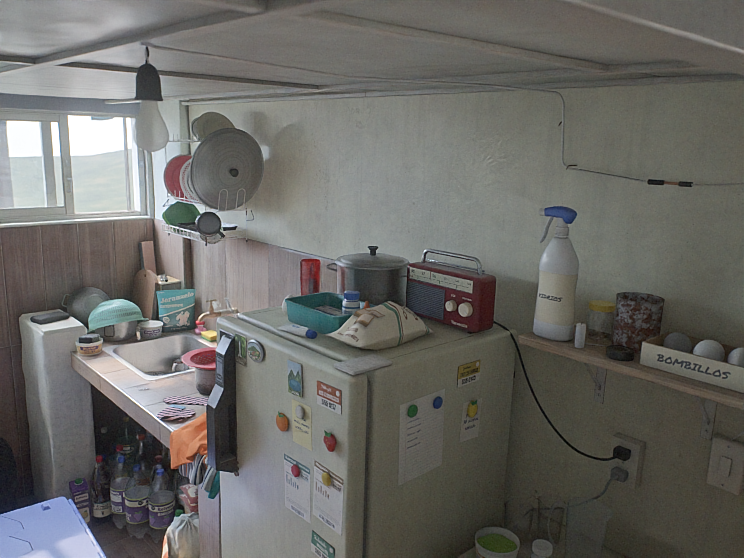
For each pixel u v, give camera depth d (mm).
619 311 1454
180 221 2873
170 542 2355
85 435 2967
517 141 1721
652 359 1344
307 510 1518
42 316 2900
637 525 1595
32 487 3214
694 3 532
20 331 3030
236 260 2882
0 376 3026
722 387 1246
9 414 3082
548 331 1517
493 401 1690
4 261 2951
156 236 3383
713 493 1449
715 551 1461
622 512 1621
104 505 2964
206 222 2445
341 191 2291
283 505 1598
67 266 3140
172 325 3155
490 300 1645
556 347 1473
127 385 2482
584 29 512
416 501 1546
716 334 1401
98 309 2975
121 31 965
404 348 1522
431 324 1728
